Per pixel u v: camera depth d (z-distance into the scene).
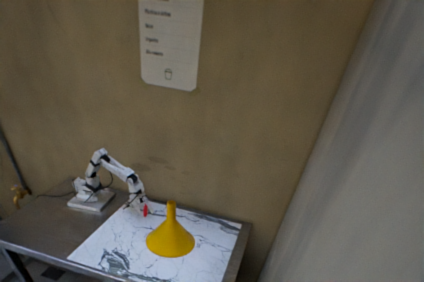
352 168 0.392
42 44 0.925
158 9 0.750
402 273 0.197
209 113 0.895
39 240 0.956
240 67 0.778
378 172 0.296
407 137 0.254
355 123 0.451
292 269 0.593
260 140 0.899
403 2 0.394
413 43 0.310
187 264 0.912
